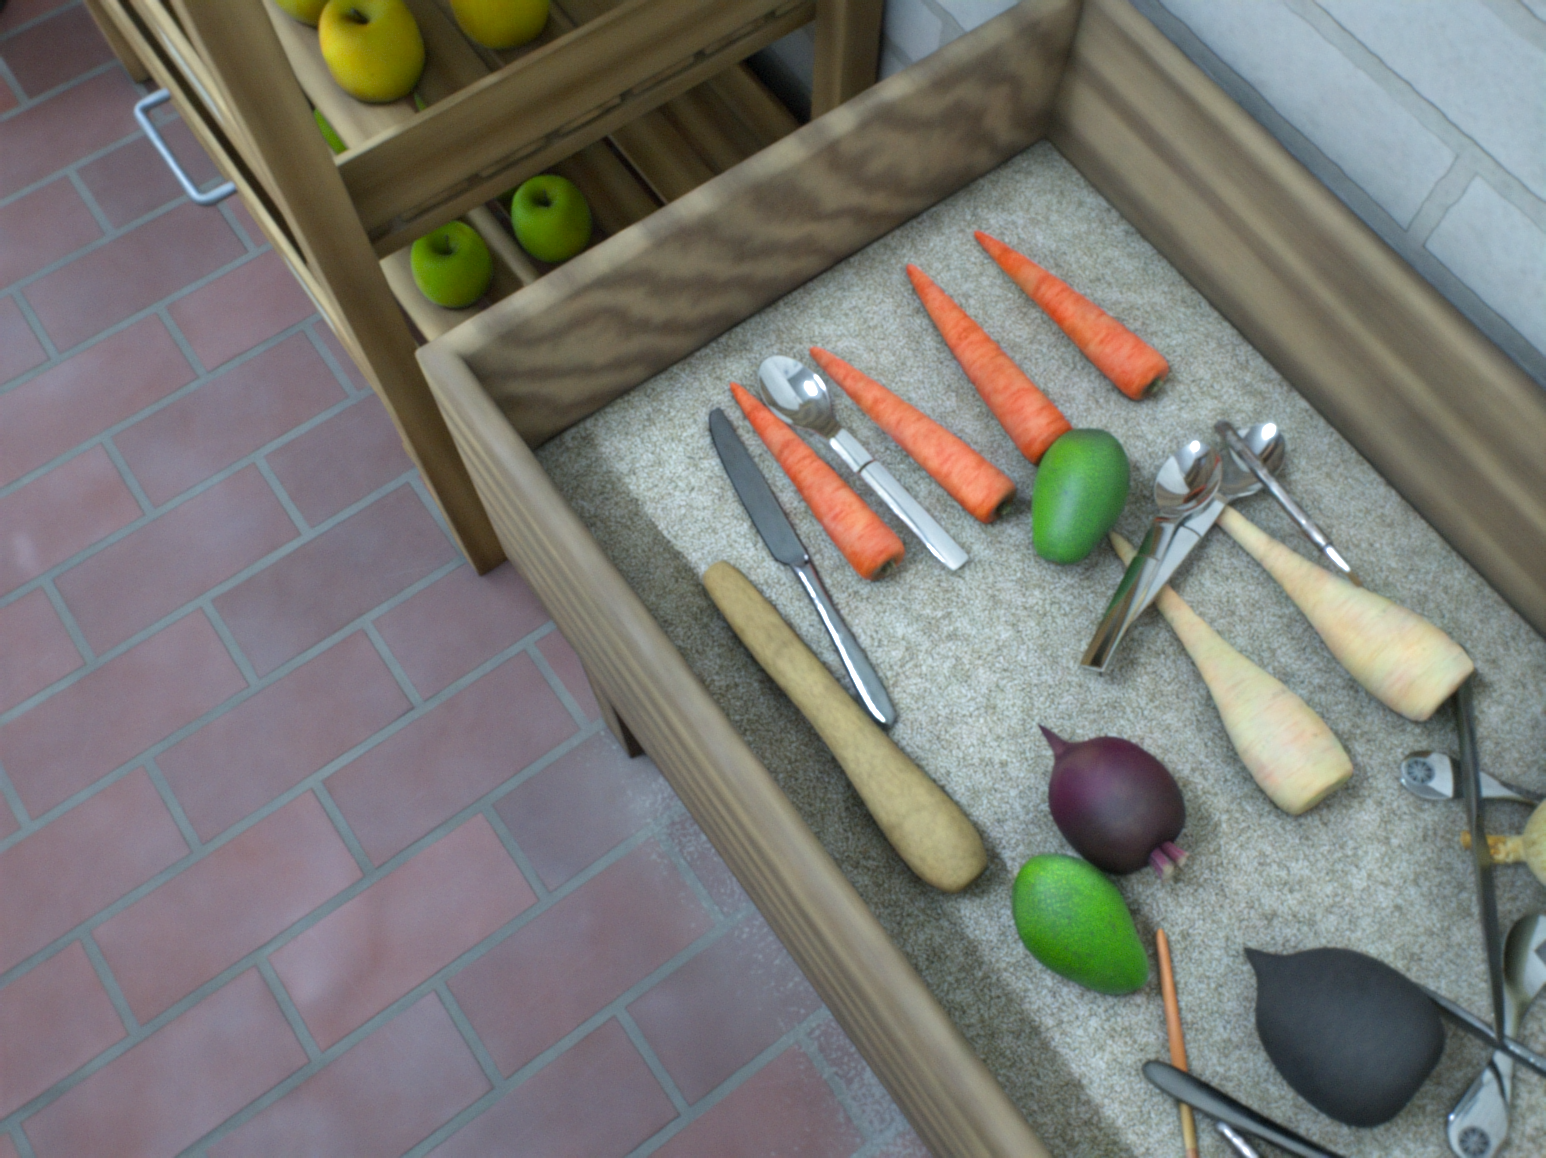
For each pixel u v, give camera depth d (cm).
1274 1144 70.0
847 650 80.3
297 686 139.5
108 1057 125.6
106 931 129.9
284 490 147.9
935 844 73.2
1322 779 73.8
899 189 89.5
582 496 84.9
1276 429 85.6
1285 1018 68.2
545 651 141.2
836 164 82.3
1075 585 83.0
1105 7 84.1
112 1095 124.4
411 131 94.3
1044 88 90.9
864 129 81.1
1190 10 82.0
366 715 138.4
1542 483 75.6
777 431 84.8
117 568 144.2
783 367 87.5
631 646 67.8
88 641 141.1
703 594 82.5
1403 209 76.9
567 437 86.5
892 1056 71.5
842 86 114.4
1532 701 80.5
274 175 84.1
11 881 131.6
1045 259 92.1
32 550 144.9
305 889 131.6
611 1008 127.8
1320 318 83.2
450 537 146.0
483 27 103.2
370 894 131.5
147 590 143.3
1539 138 67.1
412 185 98.5
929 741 79.1
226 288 157.7
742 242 82.6
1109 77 87.1
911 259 92.0
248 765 136.3
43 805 134.5
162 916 130.5
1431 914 75.7
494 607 143.0
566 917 130.9
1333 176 79.9
